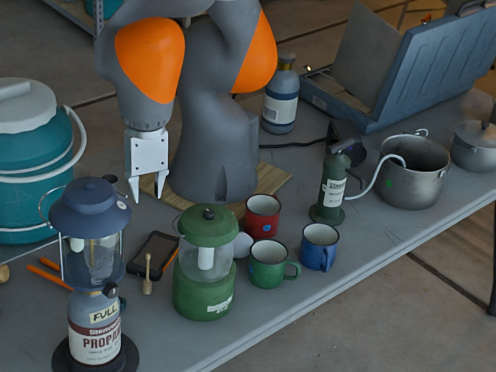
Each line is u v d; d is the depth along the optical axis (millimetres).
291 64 2184
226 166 1937
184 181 1970
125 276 1753
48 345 1573
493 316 2826
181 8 1453
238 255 1803
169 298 1709
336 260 1858
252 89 1844
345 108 2312
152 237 1843
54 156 1499
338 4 4999
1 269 1685
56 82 3899
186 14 1478
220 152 1915
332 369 2552
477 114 2484
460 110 2496
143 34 1347
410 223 1998
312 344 2633
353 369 2560
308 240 1783
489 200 2154
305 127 2332
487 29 2310
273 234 1898
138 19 1466
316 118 2380
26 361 1536
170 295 1716
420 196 2013
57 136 1504
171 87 1416
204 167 1934
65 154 1526
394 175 2000
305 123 2351
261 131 2293
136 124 1447
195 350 1595
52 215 1305
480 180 2183
